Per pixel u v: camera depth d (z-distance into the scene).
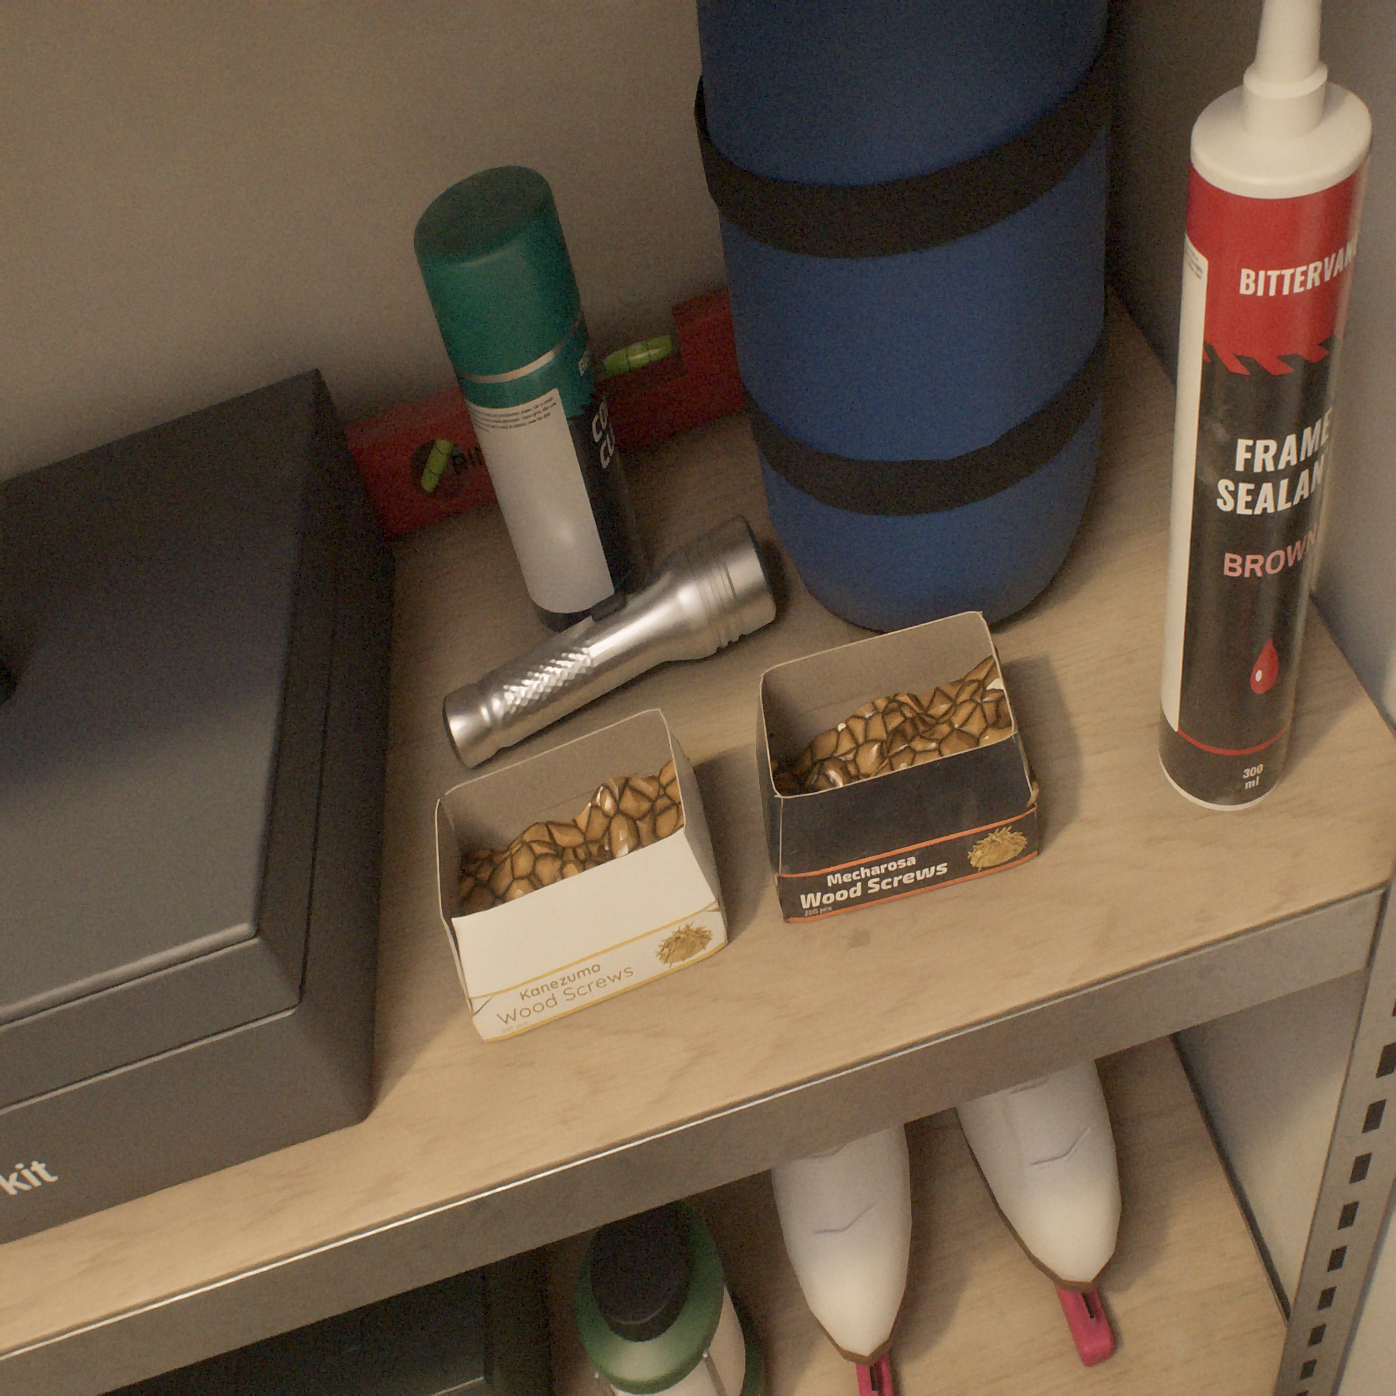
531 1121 0.476
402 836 0.577
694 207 0.709
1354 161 0.339
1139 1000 0.467
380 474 0.688
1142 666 0.537
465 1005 0.514
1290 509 0.402
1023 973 0.466
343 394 0.736
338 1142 0.490
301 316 0.705
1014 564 0.527
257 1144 0.487
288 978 0.440
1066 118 0.430
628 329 0.744
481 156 0.672
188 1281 0.469
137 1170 0.483
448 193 0.543
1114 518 0.593
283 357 0.716
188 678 0.504
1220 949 0.458
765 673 0.507
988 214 0.432
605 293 0.728
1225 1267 0.800
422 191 0.677
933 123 0.416
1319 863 0.465
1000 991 0.463
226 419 0.617
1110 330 0.676
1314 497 0.405
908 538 0.515
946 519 0.506
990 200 0.430
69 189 0.646
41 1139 0.463
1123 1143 0.861
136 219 0.660
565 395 0.553
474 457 0.694
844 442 0.497
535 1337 0.819
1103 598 0.565
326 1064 0.467
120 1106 0.460
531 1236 0.487
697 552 0.577
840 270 0.450
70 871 0.454
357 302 0.706
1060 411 0.496
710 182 0.483
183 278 0.681
